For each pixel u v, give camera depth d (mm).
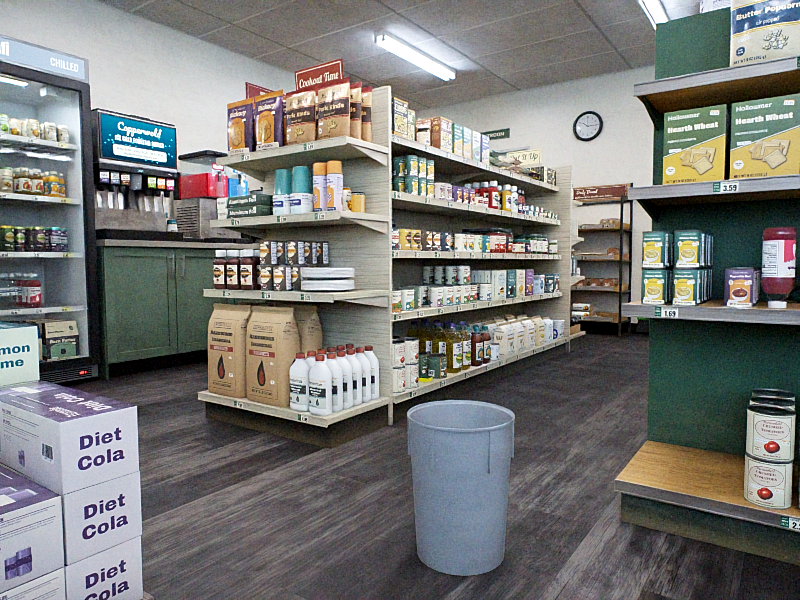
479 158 3408
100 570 999
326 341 2737
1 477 1023
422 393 2736
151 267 3804
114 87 4288
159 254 3841
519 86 6248
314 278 2308
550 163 6249
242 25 4615
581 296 6128
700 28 1753
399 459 2100
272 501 1734
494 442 1297
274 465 2044
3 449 1087
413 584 1282
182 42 4749
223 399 2550
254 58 5350
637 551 1423
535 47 5119
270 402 2394
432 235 2989
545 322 4210
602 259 5573
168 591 1259
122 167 3707
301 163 2694
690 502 1455
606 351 4620
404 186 2874
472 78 5969
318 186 2296
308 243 2517
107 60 4238
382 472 1970
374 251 2538
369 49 5146
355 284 2612
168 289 3904
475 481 1290
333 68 2614
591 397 3048
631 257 5784
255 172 2874
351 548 1445
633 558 1389
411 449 1385
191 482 1888
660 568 1343
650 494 1511
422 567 1353
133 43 4400
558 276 4524
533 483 1865
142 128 3800
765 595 1233
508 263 4500
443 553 1321
